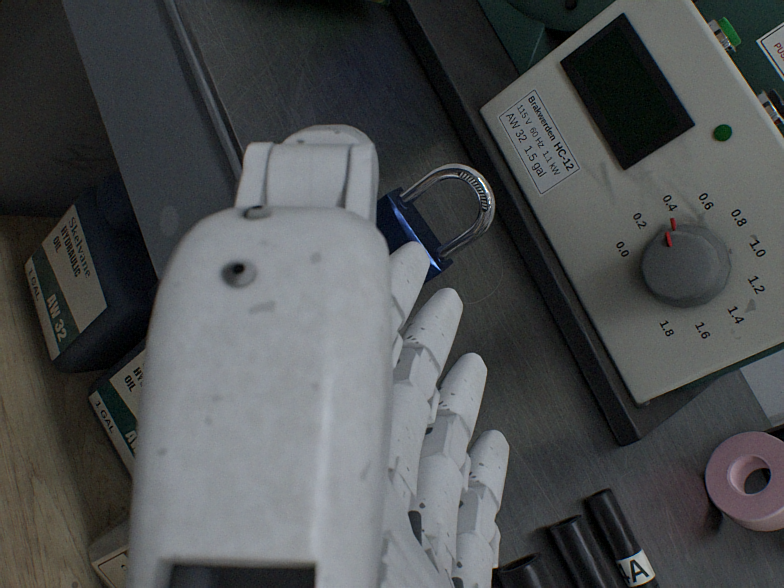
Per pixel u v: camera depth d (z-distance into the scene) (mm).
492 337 370
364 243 54
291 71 352
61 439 880
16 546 778
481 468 181
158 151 326
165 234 325
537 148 463
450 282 366
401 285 167
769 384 788
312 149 73
